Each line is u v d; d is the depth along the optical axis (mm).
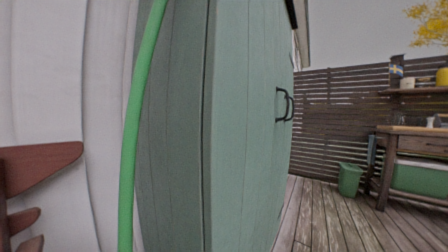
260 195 352
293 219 1004
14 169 193
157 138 260
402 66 1106
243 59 217
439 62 935
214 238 179
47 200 259
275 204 577
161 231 294
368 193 1273
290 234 849
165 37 235
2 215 165
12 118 221
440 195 782
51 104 262
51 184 266
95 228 351
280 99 468
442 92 937
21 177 199
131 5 383
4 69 206
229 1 171
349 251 673
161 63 244
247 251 314
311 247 731
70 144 269
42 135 252
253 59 252
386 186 966
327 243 746
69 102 290
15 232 182
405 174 916
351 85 1422
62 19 258
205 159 171
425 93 1011
